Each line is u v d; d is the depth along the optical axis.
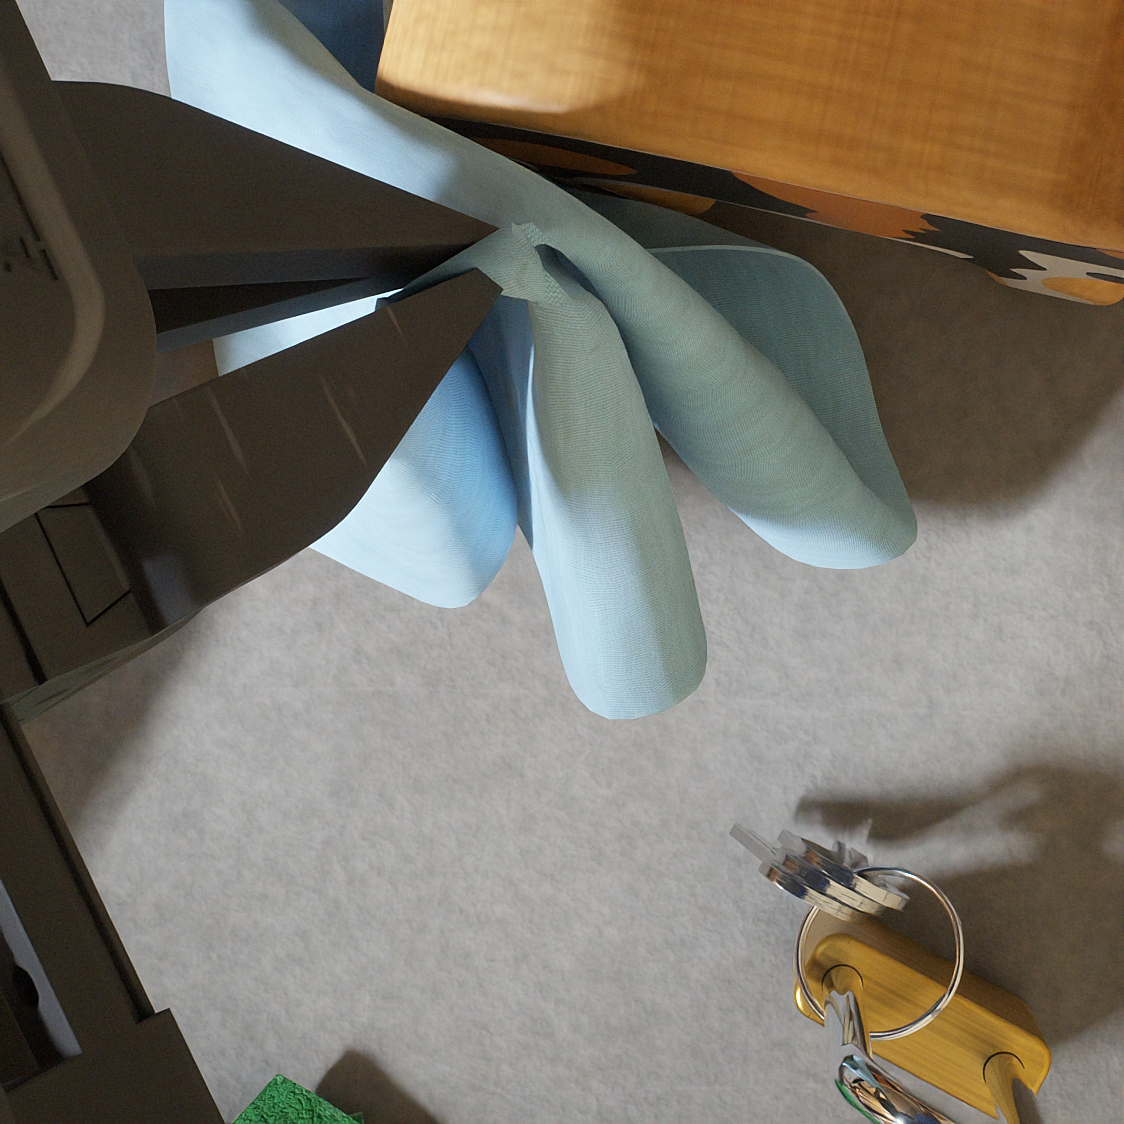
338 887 0.443
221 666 0.444
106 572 0.259
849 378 0.442
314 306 0.319
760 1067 0.442
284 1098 0.431
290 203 0.292
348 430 0.283
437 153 0.350
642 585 0.351
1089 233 0.356
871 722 0.444
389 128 0.360
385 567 0.410
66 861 0.252
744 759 0.444
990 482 0.445
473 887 0.443
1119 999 0.443
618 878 0.443
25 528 0.256
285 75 0.381
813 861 0.407
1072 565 0.445
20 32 0.174
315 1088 0.442
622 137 0.362
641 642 0.355
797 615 0.445
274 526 0.266
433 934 0.443
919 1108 0.331
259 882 0.443
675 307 0.356
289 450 0.274
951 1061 0.407
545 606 0.445
